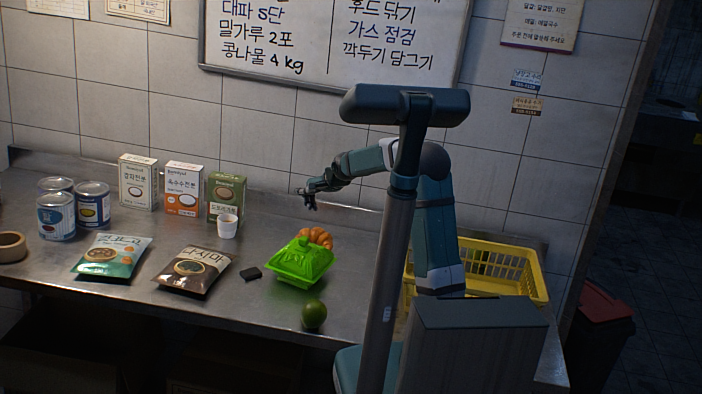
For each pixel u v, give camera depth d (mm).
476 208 2233
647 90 5155
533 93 2050
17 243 1876
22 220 2081
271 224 2247
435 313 1188
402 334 1790
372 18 2022
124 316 2427
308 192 1821
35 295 2590
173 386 2147
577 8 1932
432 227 1346
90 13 2163
